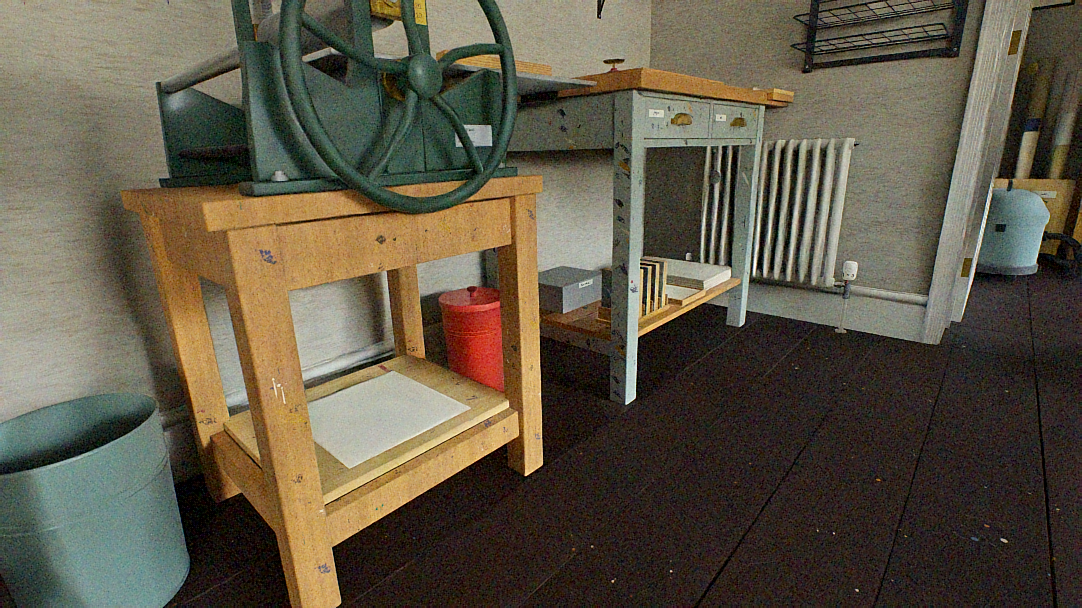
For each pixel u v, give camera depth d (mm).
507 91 850
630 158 1245
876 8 1542
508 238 985
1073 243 2419
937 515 977
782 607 794
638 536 949
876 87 1754
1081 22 3121
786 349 1792
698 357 1746
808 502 1025
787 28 1896
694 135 1468
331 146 639
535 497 1065
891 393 1457
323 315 1353
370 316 1459
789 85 1934
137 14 969
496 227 956
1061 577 830
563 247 2062
